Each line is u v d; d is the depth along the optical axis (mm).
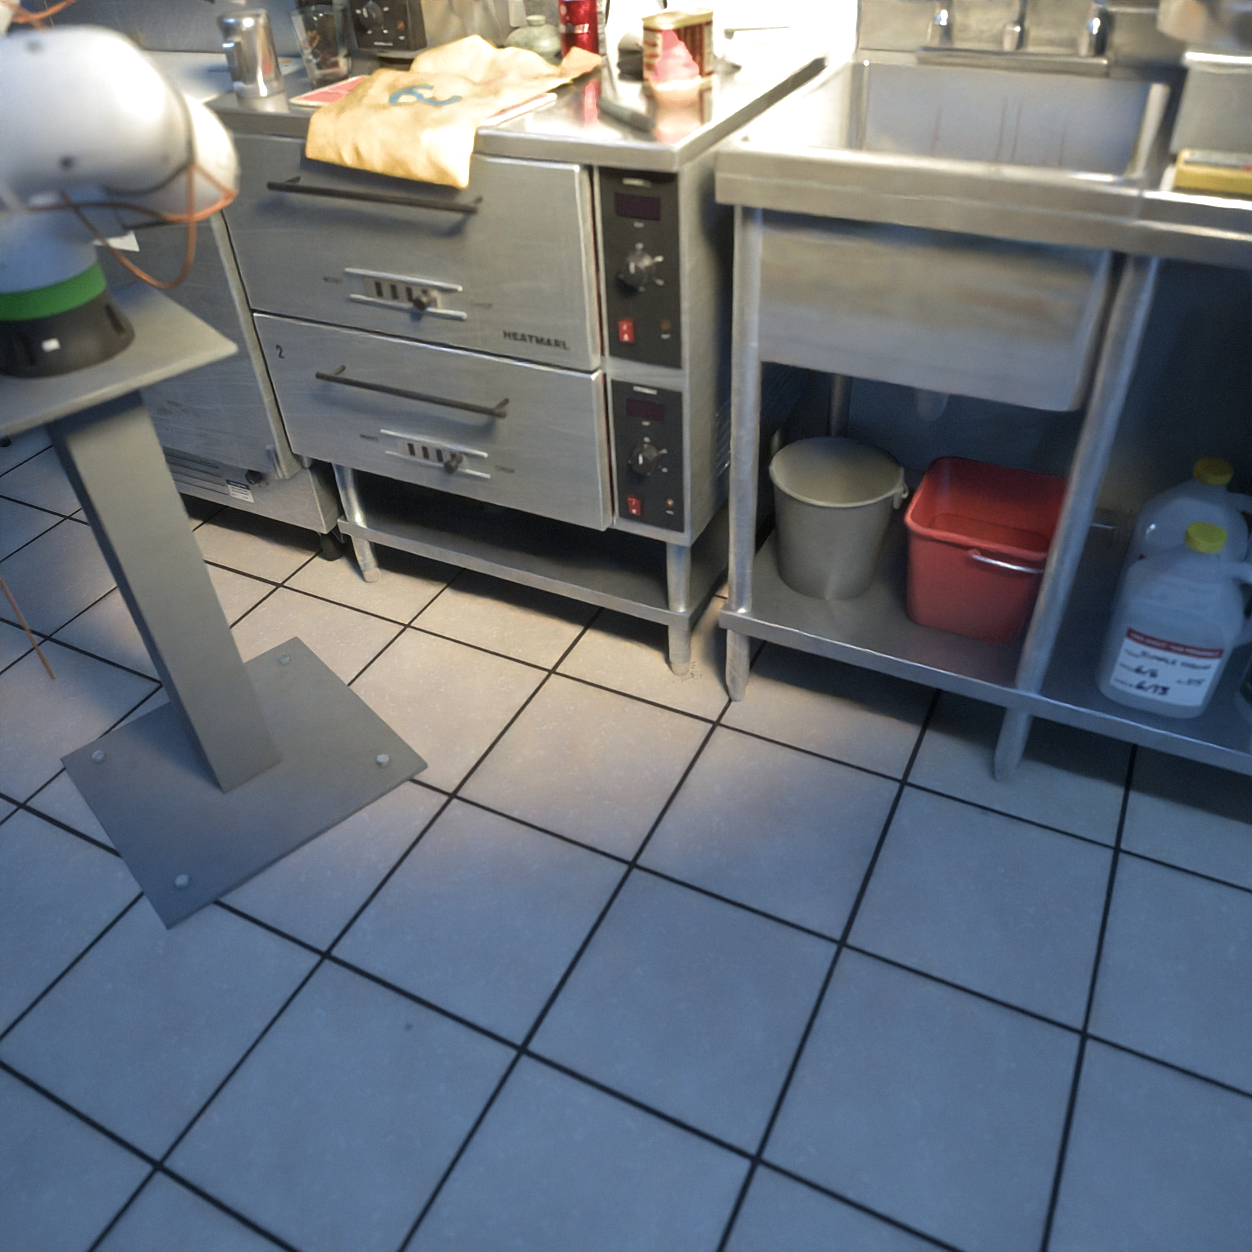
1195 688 1321
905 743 1624
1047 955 1327
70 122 683
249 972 1359
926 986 1302
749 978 1322
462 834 1523
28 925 1429
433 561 2053
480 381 1479
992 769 1573
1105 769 1563
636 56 1515
